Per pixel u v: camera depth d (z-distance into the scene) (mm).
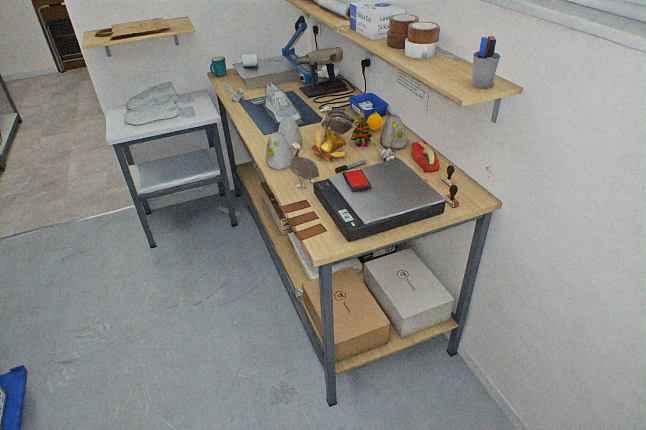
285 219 2365
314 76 2272
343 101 2204
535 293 1471
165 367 2060
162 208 3078
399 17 1618
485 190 1561
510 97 1346
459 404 1863
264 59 2599
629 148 1025
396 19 1568
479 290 1783
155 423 1842
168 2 2399
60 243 2812
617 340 1198
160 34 2205
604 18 1026
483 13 1355
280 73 2420
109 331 2237
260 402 1906
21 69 5374
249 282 2483
